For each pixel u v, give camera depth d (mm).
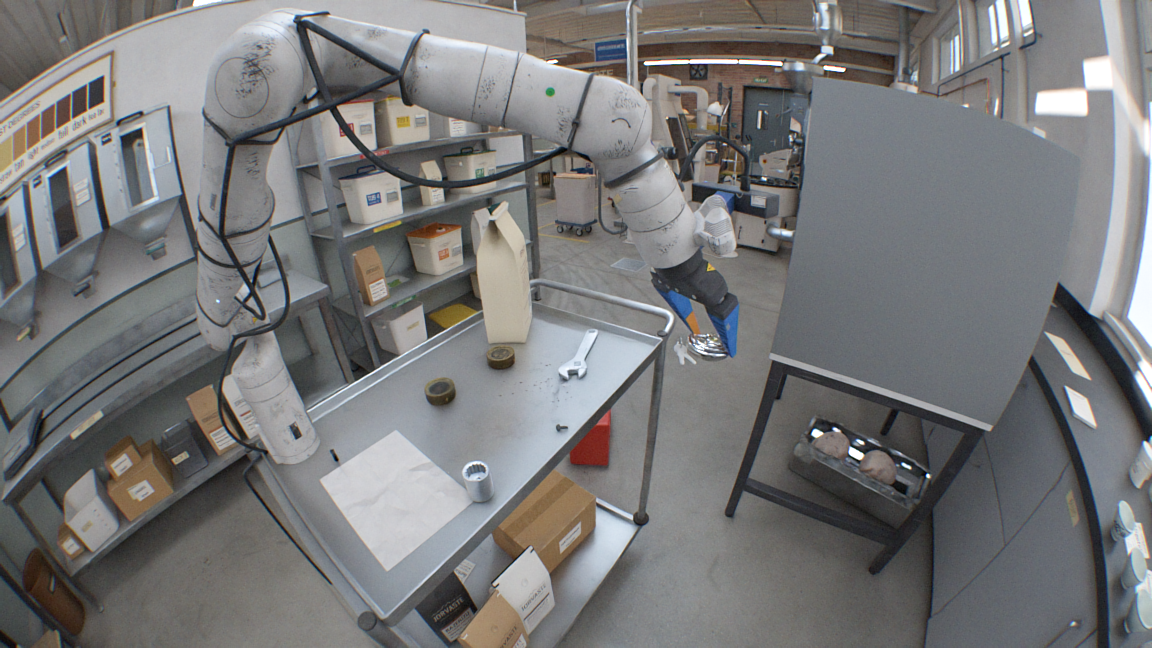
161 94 993
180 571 1044
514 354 864
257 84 209
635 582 1219
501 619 785
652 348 899
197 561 1114
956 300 664
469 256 2692
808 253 857
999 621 446
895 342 799
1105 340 594
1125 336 447
